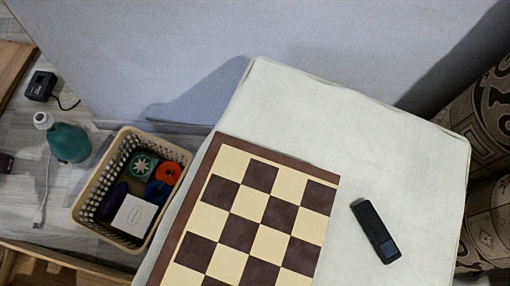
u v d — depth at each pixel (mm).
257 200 438
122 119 1071
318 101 589
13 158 1052
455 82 787
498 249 641
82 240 977
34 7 586
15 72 1162
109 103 965
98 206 1007
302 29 641
